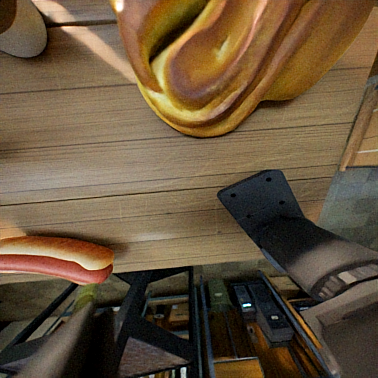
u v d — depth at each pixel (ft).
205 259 0.490
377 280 0.181
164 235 0.430
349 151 2.607
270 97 0.243
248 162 0.339
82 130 0.288
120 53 0.239
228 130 0.266
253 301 3.588
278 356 3.316
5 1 0.166
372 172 2.927
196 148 0.317
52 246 0.335
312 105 0.291
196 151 0.320
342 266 0.200
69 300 4.387
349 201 3.238
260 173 0.333
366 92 2.249
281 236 0.309
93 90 0.260
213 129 0.264
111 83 0.256
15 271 0.333
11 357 1.294
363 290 0.183
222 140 0.313
